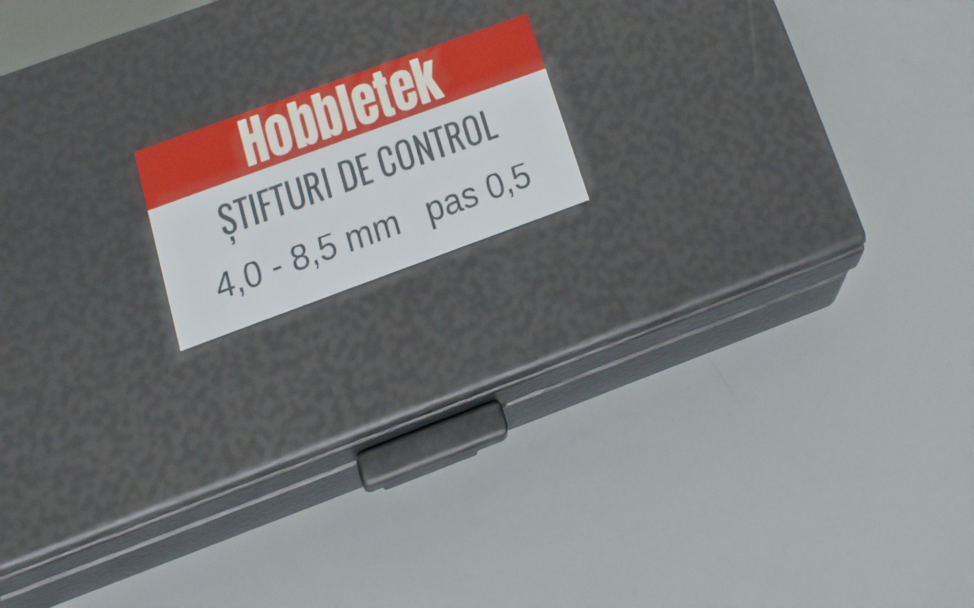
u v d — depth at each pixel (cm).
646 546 35.0
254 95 35.0
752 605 34.6
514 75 35.2
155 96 35.0
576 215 34.2
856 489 35.5
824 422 36.0
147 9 39.1
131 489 32.1
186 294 33.4
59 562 32.2
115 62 35.2
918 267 37.3
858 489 35.5
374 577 34.7
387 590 34.6
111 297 33.4
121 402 32.7
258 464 32.3
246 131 34.7
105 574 33.7
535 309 33.5
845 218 34.3
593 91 35.2
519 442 35.7
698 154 34.7
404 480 35.2
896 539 35.1
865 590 34.8
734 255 34.0
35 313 33.3
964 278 37.2
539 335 33.3
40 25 38.9
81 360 33.0
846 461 35.7
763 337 36.6
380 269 33.7
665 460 35.6
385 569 34.7
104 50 35.3
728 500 35.4
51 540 31.7
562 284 33.7
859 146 38.2
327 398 32.8
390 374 33.0
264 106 34.9
